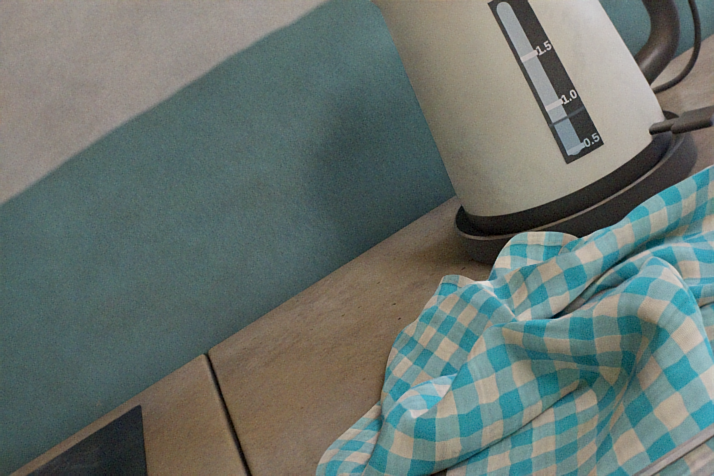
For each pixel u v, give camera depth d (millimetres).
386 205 770
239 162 730
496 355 394
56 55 675
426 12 536
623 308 356
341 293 701
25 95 674
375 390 519
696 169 562
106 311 722
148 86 699
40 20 666
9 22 660
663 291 350
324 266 765
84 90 686
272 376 619
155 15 690
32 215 692
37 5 663
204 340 748
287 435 524
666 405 325
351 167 756
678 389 326
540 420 402
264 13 713
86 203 702
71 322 715
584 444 363
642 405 333
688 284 421
